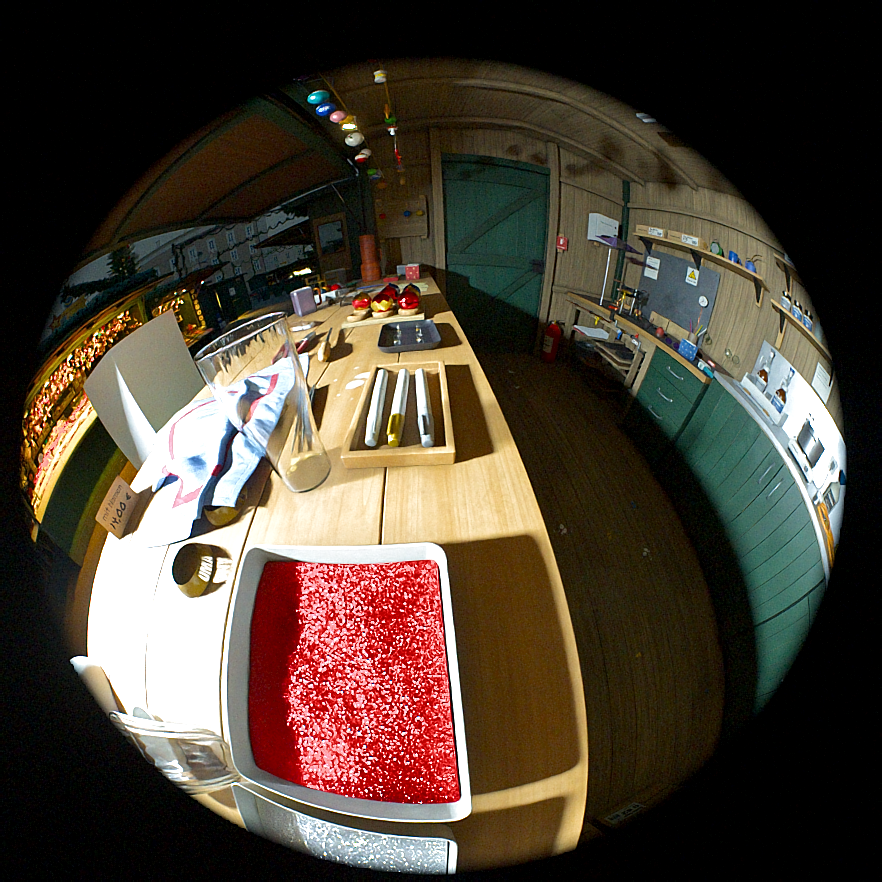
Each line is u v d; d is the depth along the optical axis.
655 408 1.195
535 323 2.204
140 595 0.120
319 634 0.128
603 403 1.843
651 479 1.269
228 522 0.197
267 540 0.186
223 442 0.245
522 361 2.351
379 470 0.237
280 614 0.134
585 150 0.521
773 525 0.316
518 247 1.610
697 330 0.963
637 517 1.100
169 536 0.176
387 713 0.094
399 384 0.306
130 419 0.485
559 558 1.013
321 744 0.073
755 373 0.537
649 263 1.146
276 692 0.093
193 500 0.210
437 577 0.154
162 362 0.575
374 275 1.467
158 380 0.569
